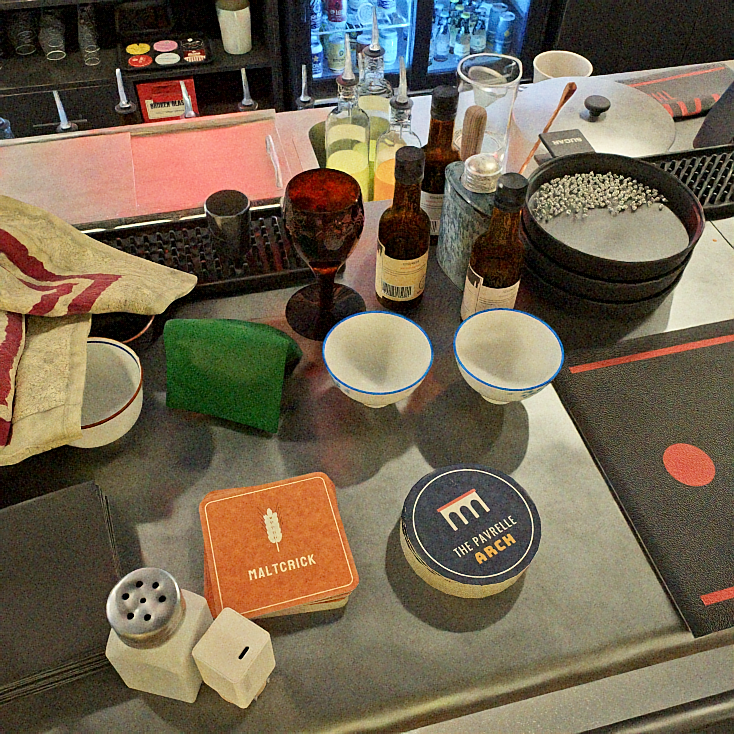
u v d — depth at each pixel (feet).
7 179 3.532
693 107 4.053
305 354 2.109
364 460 1.889
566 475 1.873
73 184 3.519
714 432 1.955
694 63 9.383
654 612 1.651
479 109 2.776
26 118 8.072
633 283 2.092
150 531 1.750
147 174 3.614
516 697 1.578
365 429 1.950
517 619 1.634
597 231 2.215
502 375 2.023
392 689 1.534
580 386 2.040
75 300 1.945
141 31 8.453
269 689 1.529
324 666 1.560
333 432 1.942
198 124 3.880
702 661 5.008
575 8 8.413
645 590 1.683
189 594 1.433
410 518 1.704
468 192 2.052
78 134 3.761
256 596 1.605
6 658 1.469
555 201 2.284
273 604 1.595
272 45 8.176
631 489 1.835
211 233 2.247
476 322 1.999
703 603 1.652
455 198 2.113
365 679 1.545
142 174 3.613
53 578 1.576
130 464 1.866
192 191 3.536
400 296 2.168
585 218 2.253
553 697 4.838
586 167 2.385
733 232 2.499
